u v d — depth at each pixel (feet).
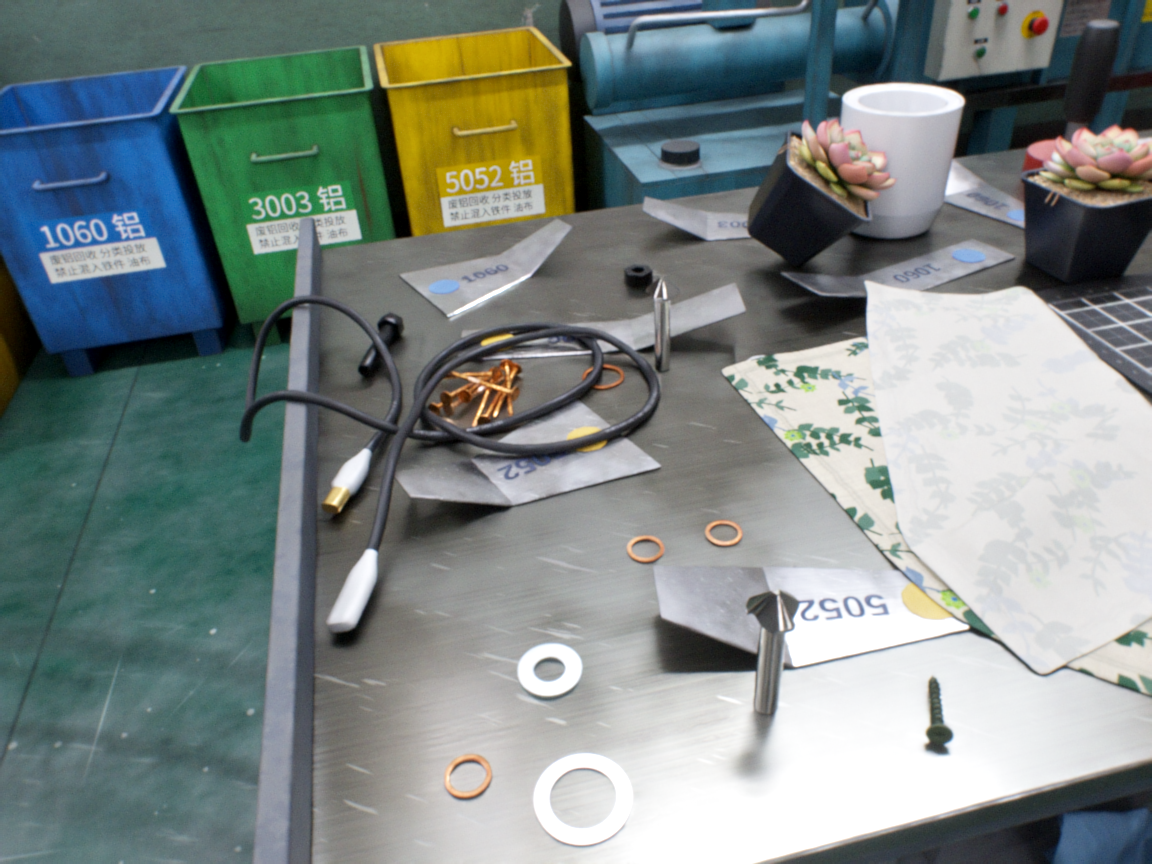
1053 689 1.156
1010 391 1.709
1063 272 2.060
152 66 7.844
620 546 1.429
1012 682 1.169
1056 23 6.547
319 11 7.903
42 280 6.914
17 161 6.422
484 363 1.931
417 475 1.515
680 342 1.954
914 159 2.174
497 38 8.153
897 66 6.376
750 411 1.719
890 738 1.111
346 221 7.196
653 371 1.826
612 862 1.002
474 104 6.924
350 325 2.116
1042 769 1.064
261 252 7.178
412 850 1.028
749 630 1.235
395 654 1.272
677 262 2.294
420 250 2.459
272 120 6.657
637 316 2.066
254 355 2.018
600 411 1.751
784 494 1.510
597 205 8.053
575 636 1.279
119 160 6.571
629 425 1.671
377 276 2.335
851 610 1.279
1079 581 1.291
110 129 6.444
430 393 1.784
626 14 7.615
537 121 7.105
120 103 7.750
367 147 6.919
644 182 6.501
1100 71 2.406
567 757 1.112
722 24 6.816
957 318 1.906
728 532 1.440
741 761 1.097
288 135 6.740
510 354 1.943
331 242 7.262
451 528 1.490
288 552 1.318
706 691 1.187
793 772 1.081
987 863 3.116
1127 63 7.109
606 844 1.020
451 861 1.015
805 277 2.022
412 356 1.975
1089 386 1.682
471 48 8.149
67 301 7.045
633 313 2.079
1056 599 1.262
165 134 6.690
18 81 7.677
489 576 1.391
